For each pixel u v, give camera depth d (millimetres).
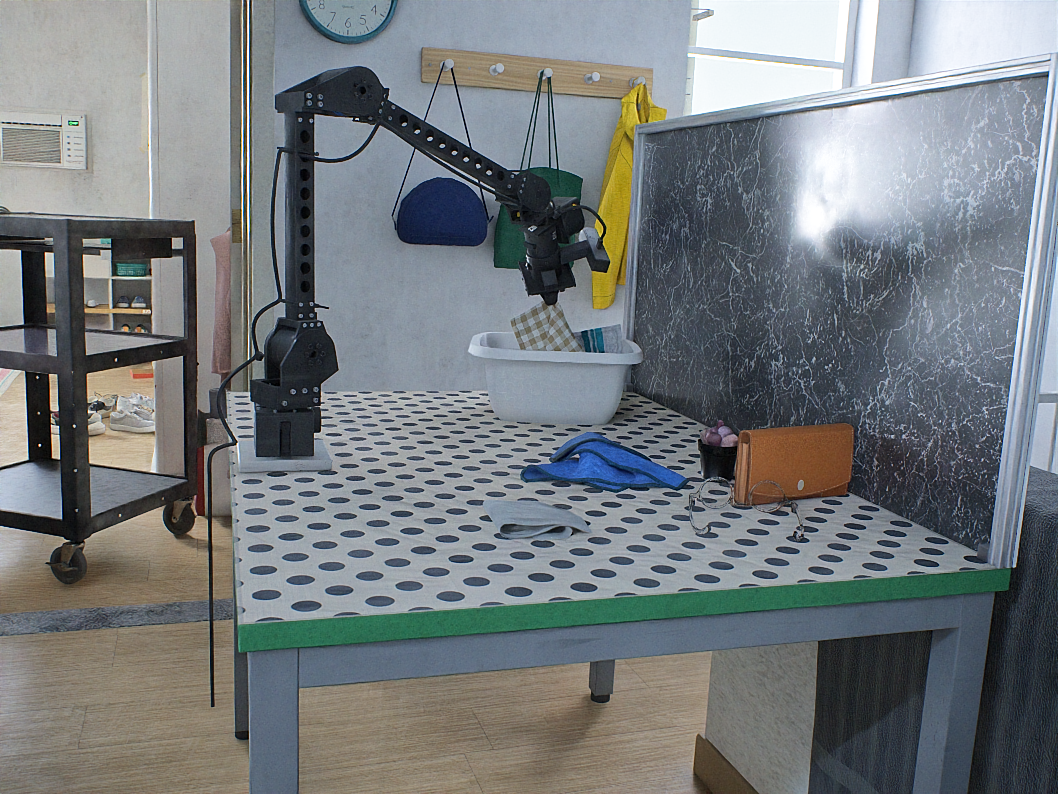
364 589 1041
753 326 1775
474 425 1860
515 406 1884
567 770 2096
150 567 3135
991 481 1229
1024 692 1247
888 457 1419
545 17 2745
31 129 7057
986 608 1210
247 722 2152
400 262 2745
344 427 1794
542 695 2419
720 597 1087
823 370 1571
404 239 2662
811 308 1601
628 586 1083
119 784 1969
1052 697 1208
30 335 3275
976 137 1247
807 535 1289
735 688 1968
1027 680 1240
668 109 2900
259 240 2612
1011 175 1192
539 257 1823
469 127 2736
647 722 2312
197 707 2284
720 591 1085
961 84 1245
